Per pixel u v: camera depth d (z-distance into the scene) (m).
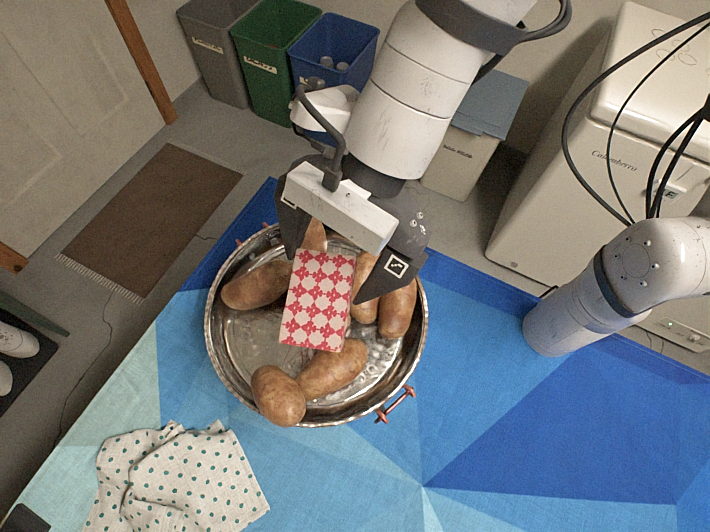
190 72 1.918
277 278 0.501
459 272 0.713
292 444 0.566
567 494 0.551
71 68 1.383
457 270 0.715
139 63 1.616
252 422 0.578
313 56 1.727
